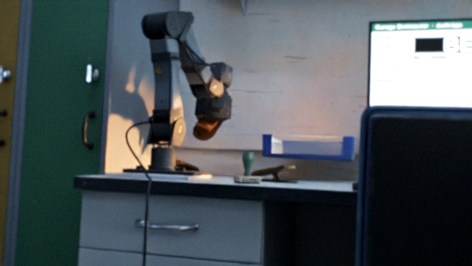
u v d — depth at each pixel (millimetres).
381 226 787
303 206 1561
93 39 1409
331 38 1735
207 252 1043
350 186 1169
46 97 1437
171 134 1210
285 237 1348
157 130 1228
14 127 1458
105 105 1385
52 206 1408
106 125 1380
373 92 1442
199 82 1360
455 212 765
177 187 1047
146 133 1628
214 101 1450
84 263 1116
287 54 1772
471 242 762
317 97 1734
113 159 1414
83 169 1390
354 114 1697
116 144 1429
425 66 1415
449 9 1640
